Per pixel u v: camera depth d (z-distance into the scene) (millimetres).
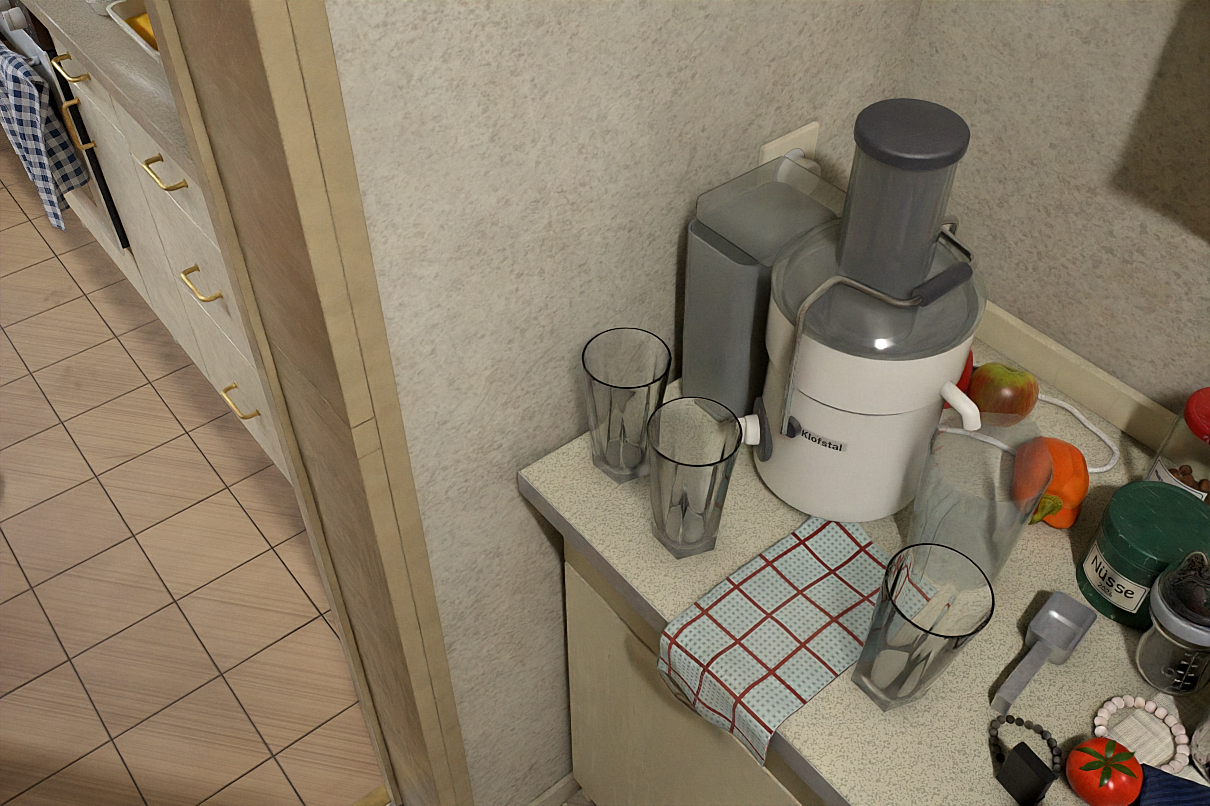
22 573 2133
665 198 1104
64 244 2881
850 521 1112
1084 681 1001
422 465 1095
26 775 1840
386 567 1132
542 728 1622
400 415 1014
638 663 1295
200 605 2082
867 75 1211
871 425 1017
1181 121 1030
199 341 2245
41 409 2450
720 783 1261
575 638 1432
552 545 1344
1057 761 939
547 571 1372
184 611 2072
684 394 1264
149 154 1835
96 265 2818
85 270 2804
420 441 1072
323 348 932
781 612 1048
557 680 1564
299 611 2072
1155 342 1159
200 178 957
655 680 1276
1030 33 1112
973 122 1216
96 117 2044
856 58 1180
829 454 1055
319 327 912
